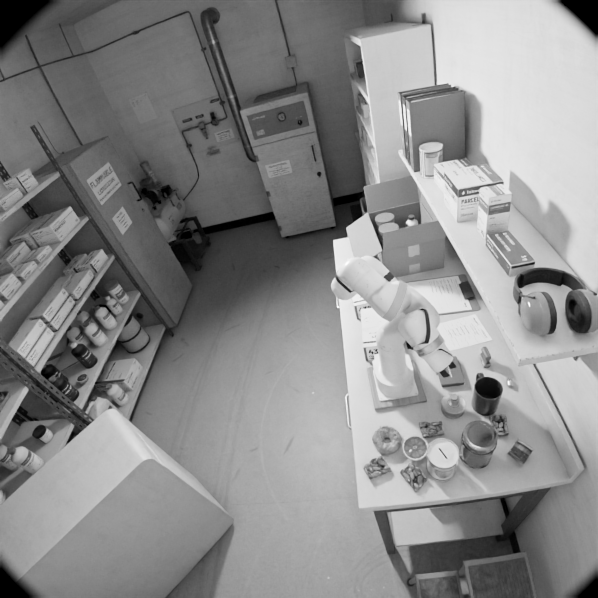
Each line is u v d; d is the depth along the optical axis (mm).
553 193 780
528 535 1218
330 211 3605
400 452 1013
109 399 2508
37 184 1913
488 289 783
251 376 2544
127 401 2434
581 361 779
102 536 1182
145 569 1405
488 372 1128
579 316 626
